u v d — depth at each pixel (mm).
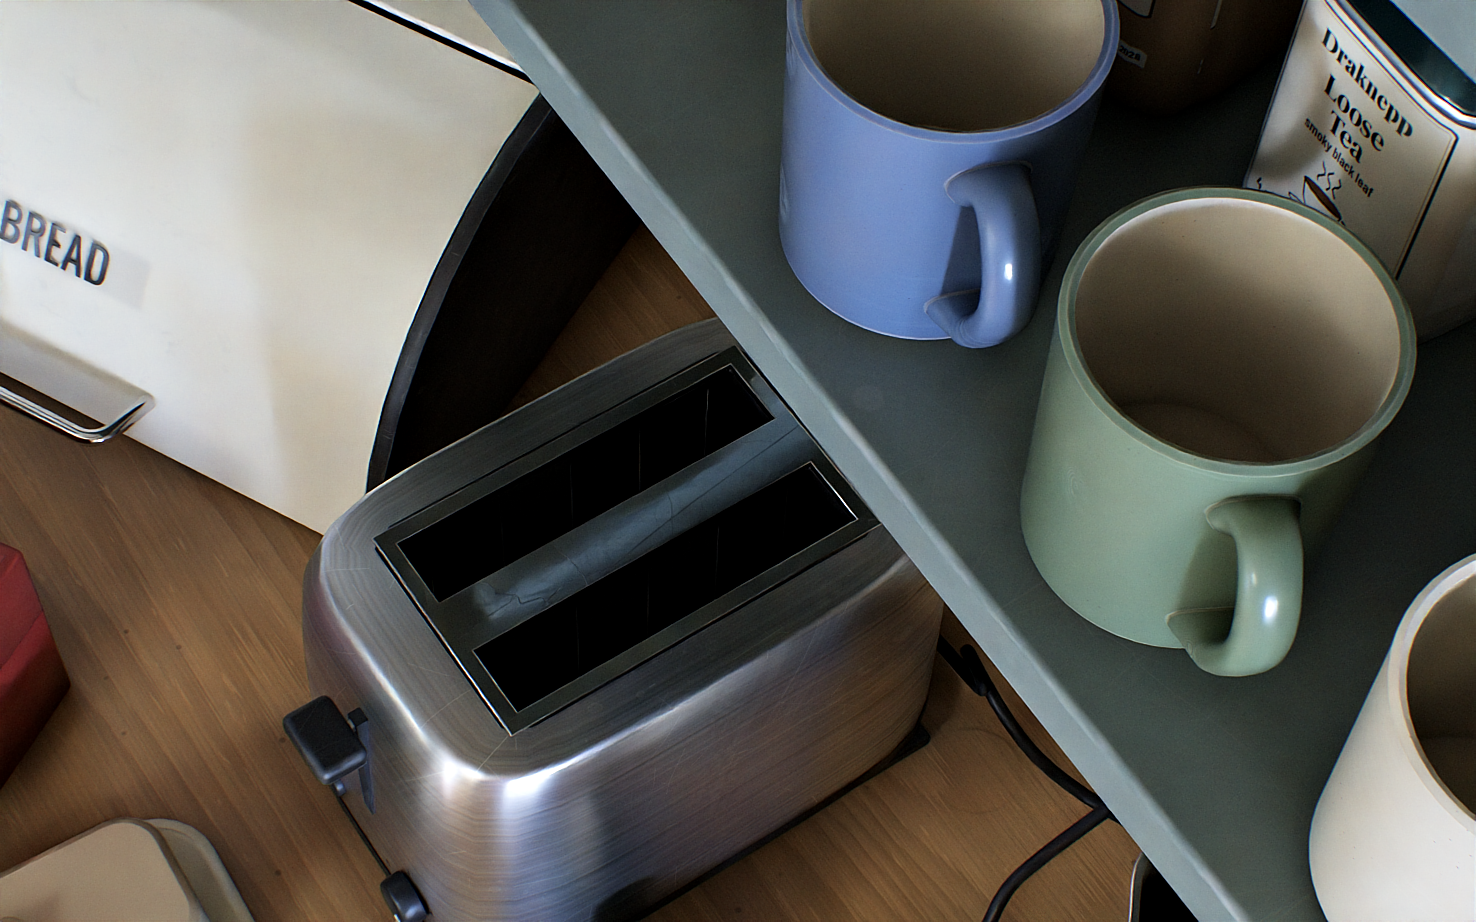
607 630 1108
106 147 1231
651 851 1123
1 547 1139
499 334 1274
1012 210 666
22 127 1243
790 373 747
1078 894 1210
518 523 1121
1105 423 626
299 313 1213
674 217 769
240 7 1234
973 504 720
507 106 1208
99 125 1232
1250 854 669
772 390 1118
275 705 1243
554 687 1121
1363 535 720
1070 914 1204
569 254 1315
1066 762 1244
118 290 1245
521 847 1055
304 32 1228
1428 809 580
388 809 1105
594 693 1041
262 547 1288
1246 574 618
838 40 735
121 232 1235
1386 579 713
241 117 1218
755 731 1091
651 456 1146
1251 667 636
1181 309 696
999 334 691
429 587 1117
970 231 699
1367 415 658
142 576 1277
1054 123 669
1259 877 666
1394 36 670
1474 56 425
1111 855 1221
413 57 1221
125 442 1316
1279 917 660
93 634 1259
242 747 1231
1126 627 691
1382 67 683
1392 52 676
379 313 1200
